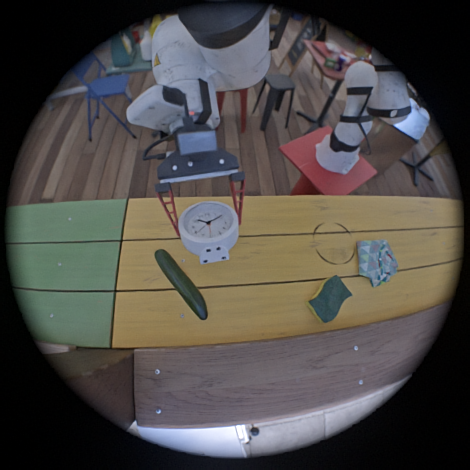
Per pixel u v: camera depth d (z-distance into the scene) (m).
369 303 0.493
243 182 0.301
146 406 0.327
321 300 0.462
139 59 1.226
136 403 0.327
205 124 0.280
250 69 0.250
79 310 0.426
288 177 1.837
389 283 0.519
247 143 1.963
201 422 0.326
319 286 0.501
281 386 0.363
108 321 0.425
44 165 1.673
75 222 0.509
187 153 0.216
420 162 1.971
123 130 1.908
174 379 0.353
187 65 0.243
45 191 1.565
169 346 0.400
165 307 0.450
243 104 1.747
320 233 0.566
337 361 0.388
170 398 0.339
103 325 0.420
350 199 0.620
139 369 0.353
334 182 0.804
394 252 0.559
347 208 0.605
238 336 0.440
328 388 0.366
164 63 0.243
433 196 1.961
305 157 0.844
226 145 1.928
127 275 0.470
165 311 0.447
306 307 0.477
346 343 0.404
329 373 0.378
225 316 0.454
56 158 1.714
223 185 1.738
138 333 0.422
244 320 0.454
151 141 1.872
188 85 0.242
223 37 0.181
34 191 1.556
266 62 0.259
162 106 0.217
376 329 0.420
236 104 2.201
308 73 2.681
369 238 0.570
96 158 1.744
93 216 0.521
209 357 0.375
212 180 1.751
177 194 1.662
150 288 0.464
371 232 0.579
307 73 2.678
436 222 0.625
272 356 0.385
